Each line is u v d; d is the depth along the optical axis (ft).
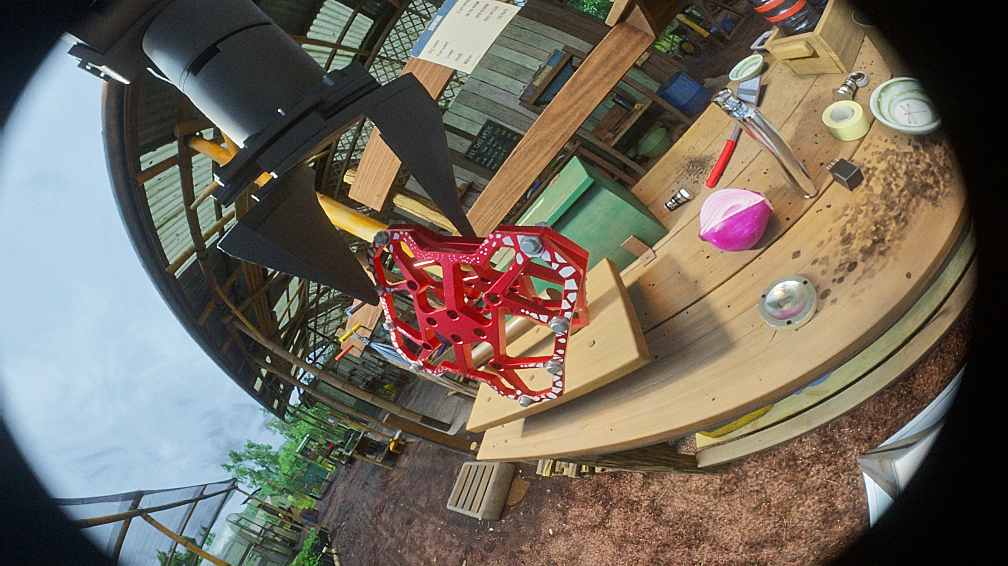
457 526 3.533
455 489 4.299
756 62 0.601
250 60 0.175
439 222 2.344
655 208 1.285
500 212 2.073
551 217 1.158
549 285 1.439
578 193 1.052
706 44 5.919
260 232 0.289
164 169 2.808
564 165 7.828
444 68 1.397
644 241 1.129
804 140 0.412
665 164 1.404
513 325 0.949
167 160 2.806
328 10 3.795
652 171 1.534
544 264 1.360
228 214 6.141
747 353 0.453
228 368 8.674
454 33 1.186
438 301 2.331
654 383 0.679
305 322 24.095
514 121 8.979
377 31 7.109
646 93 5.249
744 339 0.484
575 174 1.208
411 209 2.324
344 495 12.803
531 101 6.411
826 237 0.331
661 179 1.370
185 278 5.298
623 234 1.139
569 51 5.014
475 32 1.161
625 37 0.957
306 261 0.340
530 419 1.098
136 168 2.210
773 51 0.326
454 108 9.093
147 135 2.139
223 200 0.258
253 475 44.845
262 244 0.299
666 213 1.162
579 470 2.304
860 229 0.223
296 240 0.346
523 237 0.280
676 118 5.715
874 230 0.178
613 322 0.740
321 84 0.217
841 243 0.280
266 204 0.330
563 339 0.309
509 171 1.835
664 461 1.197
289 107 0.212
